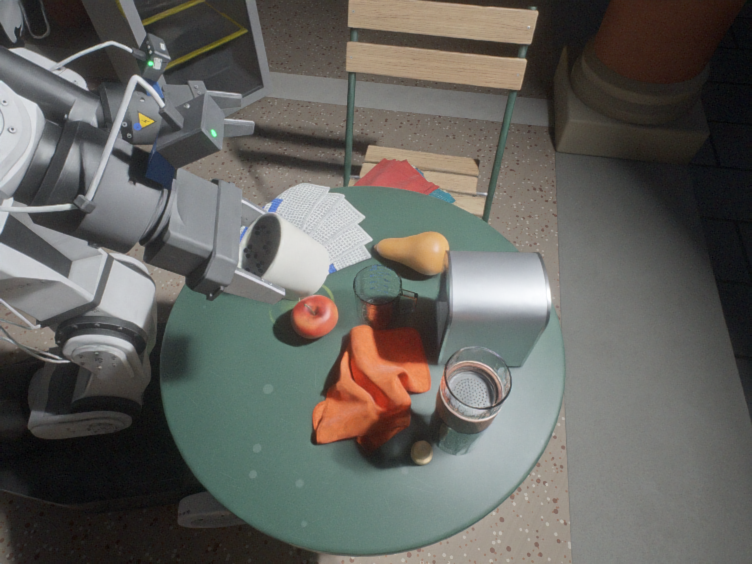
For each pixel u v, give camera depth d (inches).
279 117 84.39
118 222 15.12
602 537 48.75
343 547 23.11
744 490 51.07
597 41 72.79
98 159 14.50
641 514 49.86
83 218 14.74
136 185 15.11
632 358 59.14
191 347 28.87
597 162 77.50
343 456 25.36
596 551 48.10
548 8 102.35
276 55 94.38
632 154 76.54
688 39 63.87
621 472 52.05
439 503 24.10
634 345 60.08
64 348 32.66
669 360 58.97
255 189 75.13
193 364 28.28
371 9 43.54
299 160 78.54
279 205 33.85
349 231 33.02
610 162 77.46
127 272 34.86
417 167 52.35
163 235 16.06
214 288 17.17
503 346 25.92
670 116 71.98
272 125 83.26
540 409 26.62
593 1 103.49
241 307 30.34
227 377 27.81
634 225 70.41
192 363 28.31
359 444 25.68
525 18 41.81
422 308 30.17
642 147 75.23
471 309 23.58
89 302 31.21
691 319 61.98
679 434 54.18
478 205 49.01
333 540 23.27
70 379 46.96
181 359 28.46
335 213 33.68
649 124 72.76
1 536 49.46
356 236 32.86
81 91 15.18
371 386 26.41
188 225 16.51
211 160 78.70
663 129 72.35
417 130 82.21
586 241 68.93
